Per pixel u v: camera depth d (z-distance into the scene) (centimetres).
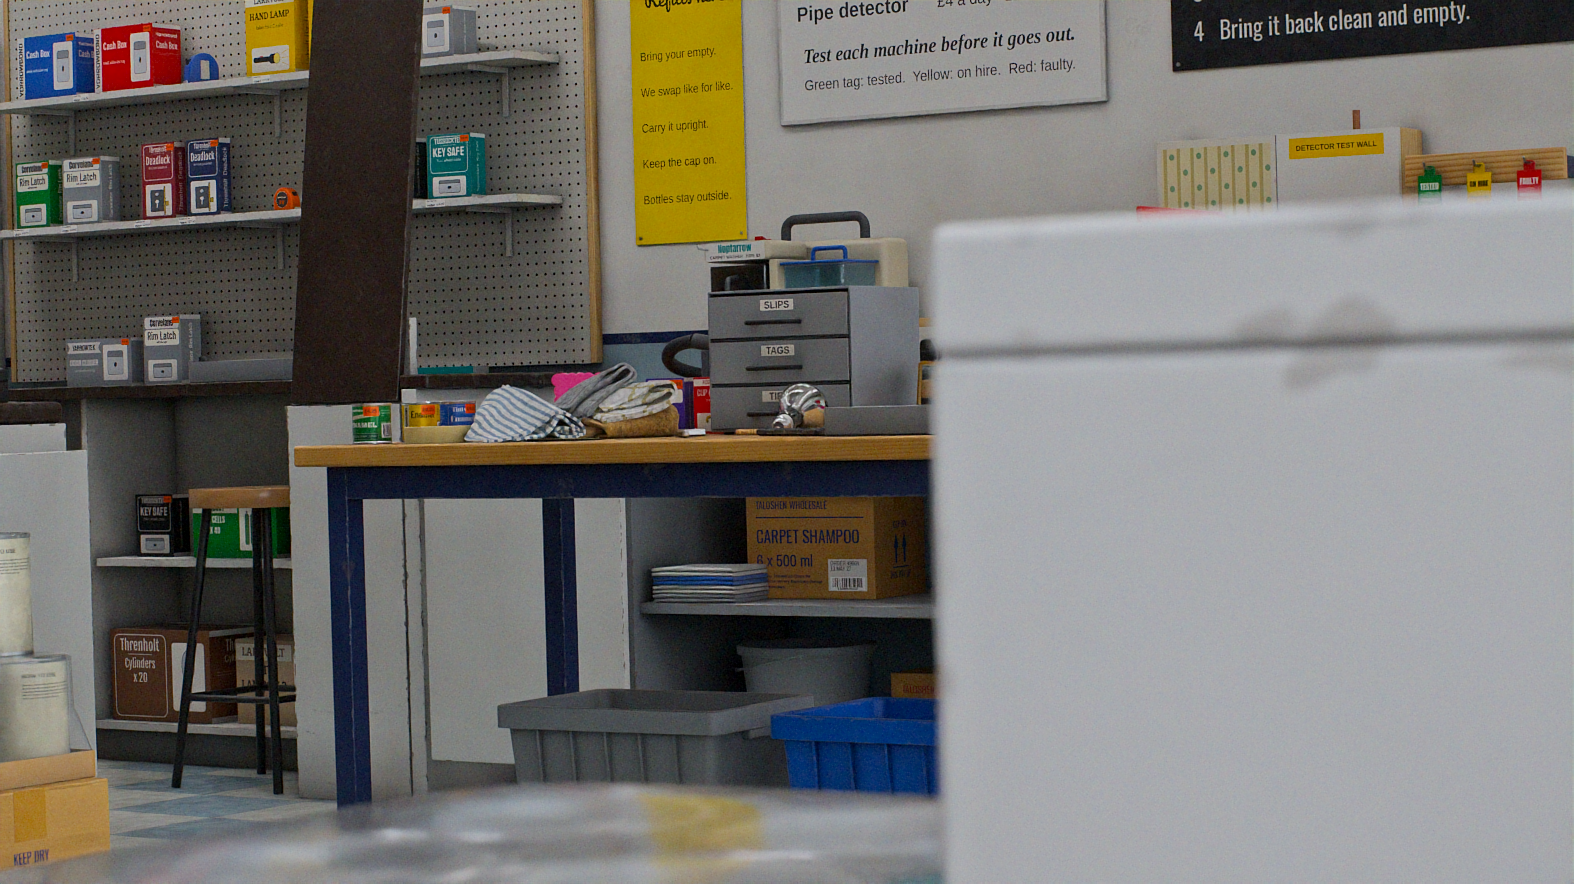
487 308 776.1
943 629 39.1
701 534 707.3
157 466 823.4
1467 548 35.2
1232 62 672.8
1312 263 36.2
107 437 808.9
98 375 828.7
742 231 738.6
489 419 501.7
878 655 722.7
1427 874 35.6
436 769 703.5
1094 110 690.7
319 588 715.7
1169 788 37.4
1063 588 38.1
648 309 753.6
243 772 773.2
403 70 710.2
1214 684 37.0
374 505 706.7
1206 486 37.0
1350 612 36.0
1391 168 641.7
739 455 465.3
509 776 724.3
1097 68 688.7
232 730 779.6
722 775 495.0
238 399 817.1
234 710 795.2
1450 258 35.3
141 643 799.6
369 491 505.9
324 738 716.1
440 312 783.8
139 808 706.8
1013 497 38.5
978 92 704.2
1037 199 698.6
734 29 738.5
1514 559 34.9
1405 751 35.7
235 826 673.4
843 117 722.7
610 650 670.9
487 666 688.2
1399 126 653.9
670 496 475.5
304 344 718.1
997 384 38.5
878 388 509.9
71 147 847.8
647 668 690.2
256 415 814.0
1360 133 645.1
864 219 710.5
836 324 504.6
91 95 820.9
